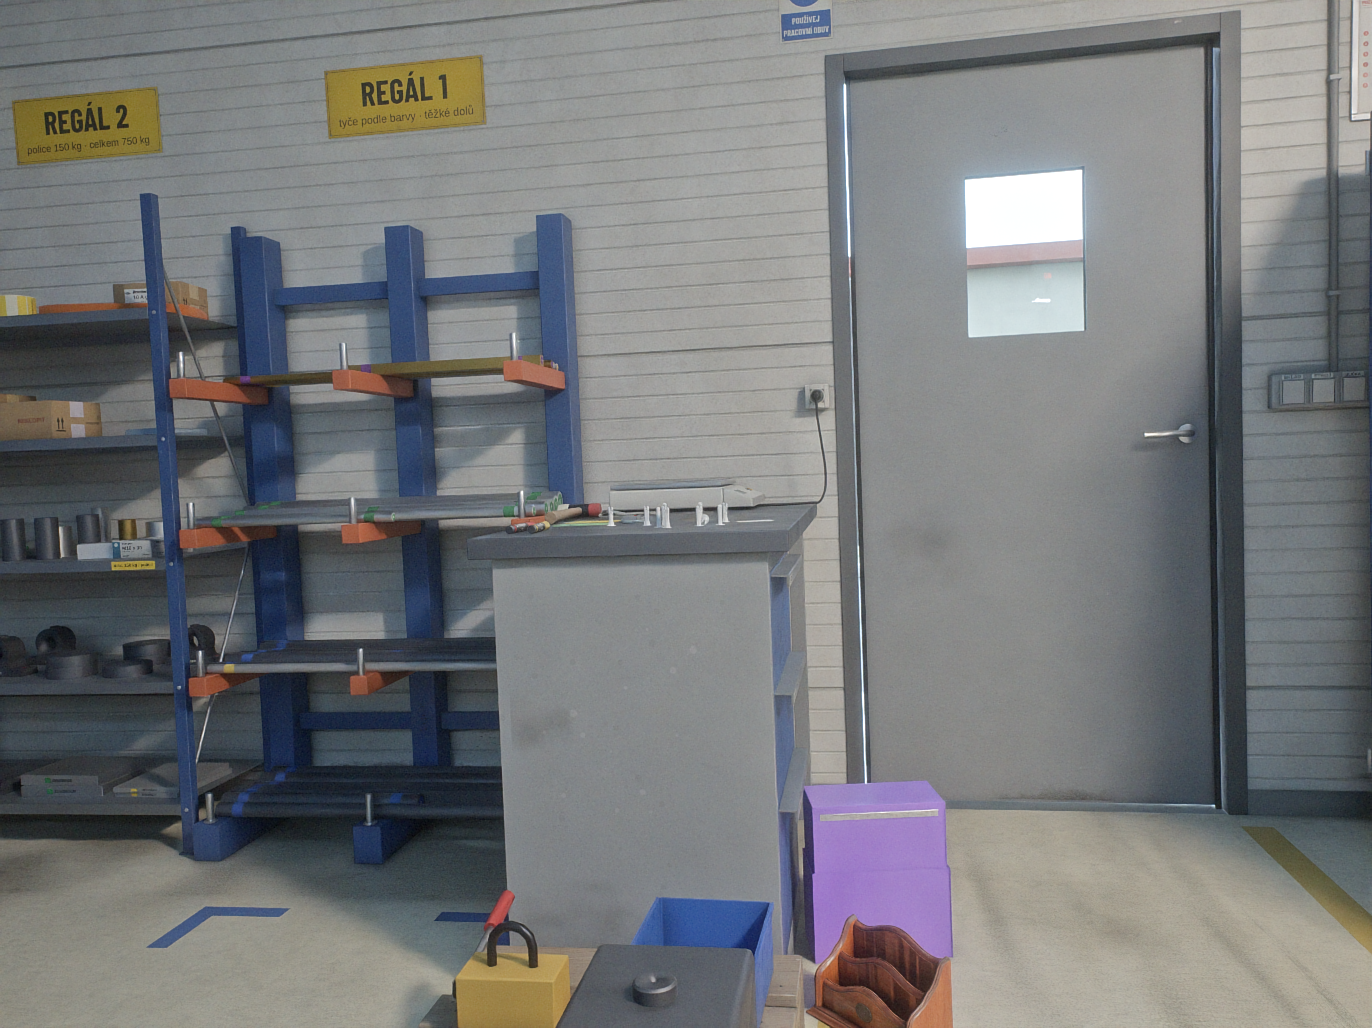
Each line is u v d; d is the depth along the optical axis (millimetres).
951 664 3170
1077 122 3026
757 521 2201
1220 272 2939
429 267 3298
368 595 3394
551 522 2434
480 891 2667
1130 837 2865
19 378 3543
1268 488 2952
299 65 3326
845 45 3061
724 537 1948
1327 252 2895
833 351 3117
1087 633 3103
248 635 3468
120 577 3529
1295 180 2897
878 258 3135
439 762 3277
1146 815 3030
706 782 2001
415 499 3162
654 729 2011
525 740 2053
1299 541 2948
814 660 3179
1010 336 3089
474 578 3334
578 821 2046
